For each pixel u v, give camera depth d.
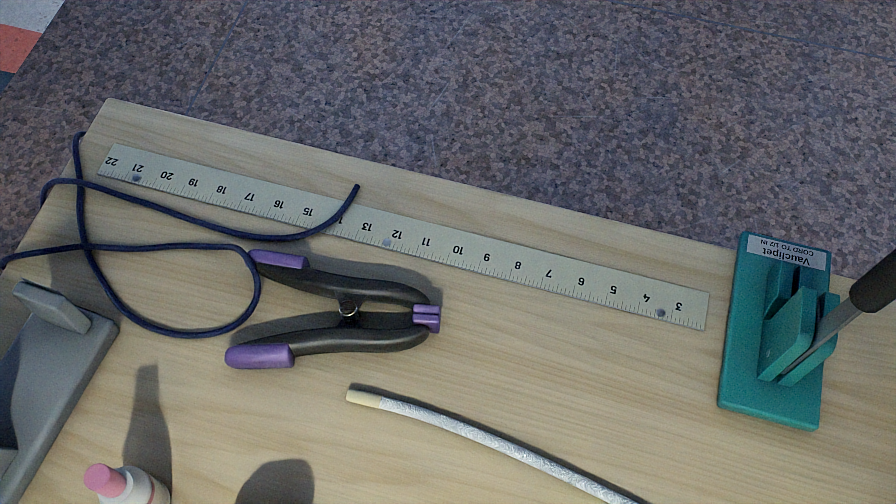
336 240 0.643
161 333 0.603
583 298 0.618
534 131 1.739
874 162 1.702
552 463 0.554
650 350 0.600
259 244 0.642
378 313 0.614
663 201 1.657
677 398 0.583
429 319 0.587
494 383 0.589
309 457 0.564
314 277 0.604
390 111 1.764
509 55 1.837
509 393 0.585
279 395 0.585
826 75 1.810
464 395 0.585
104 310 0.616
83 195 0.663
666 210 1.648
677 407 0.580
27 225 1.632
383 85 1.797
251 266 0.606
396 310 0.615
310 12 1.897
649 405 0.581
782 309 0.557
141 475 0.509
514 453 0.557
